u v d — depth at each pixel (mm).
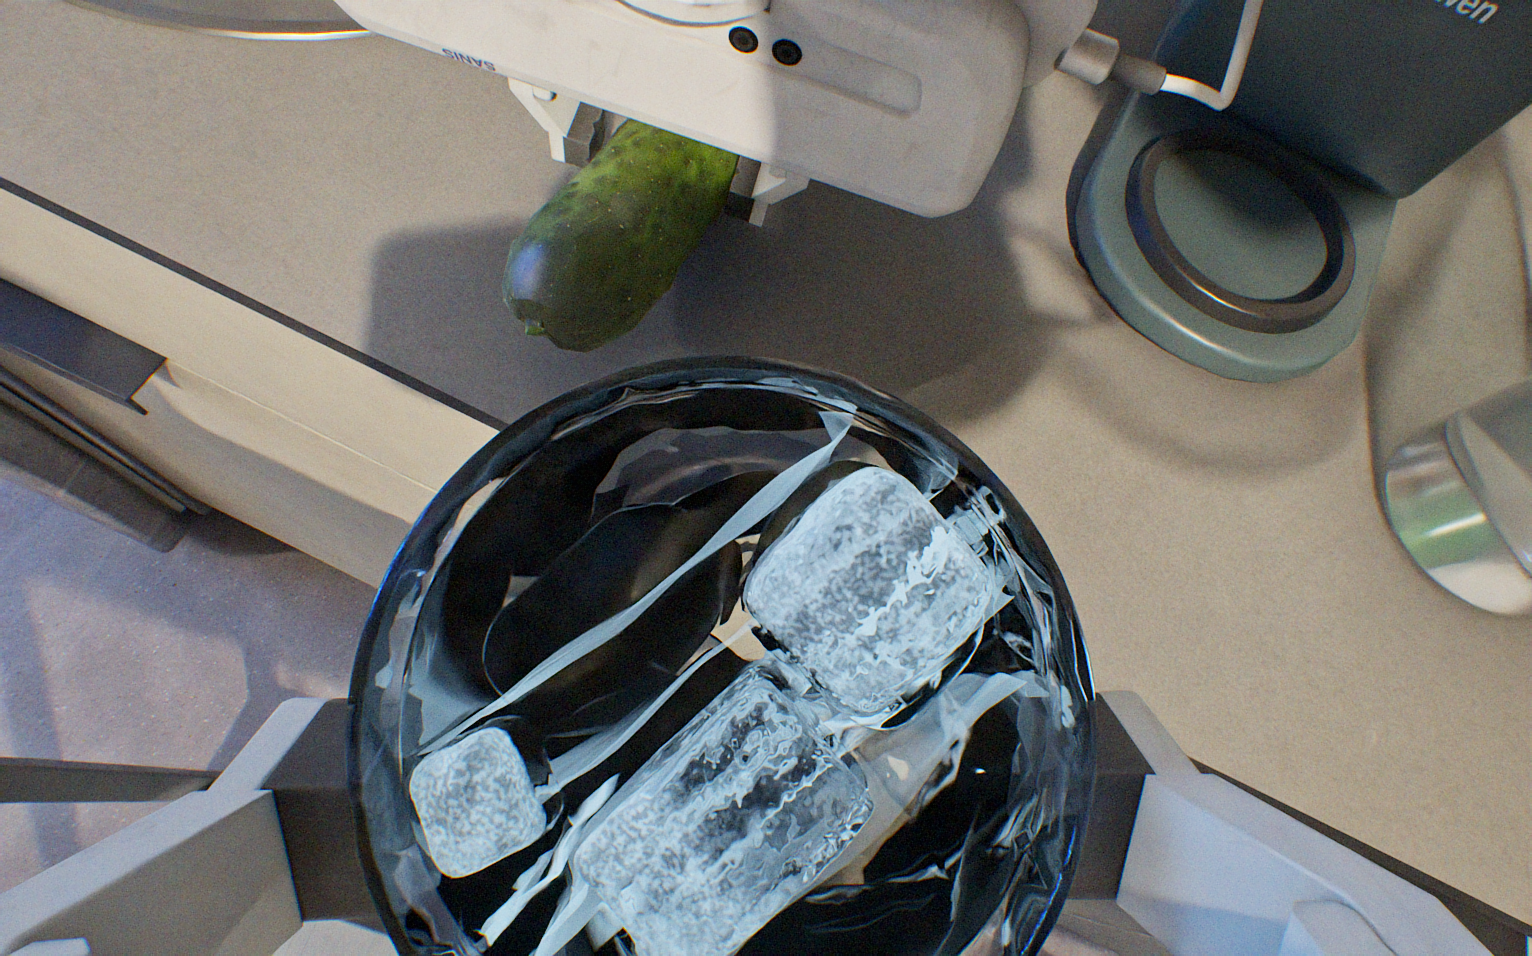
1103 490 316
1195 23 351
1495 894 282
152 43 319
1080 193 360
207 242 292
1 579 1046
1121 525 311
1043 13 200
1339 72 339
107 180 294
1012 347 334
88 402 696
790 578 90
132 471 941
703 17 195
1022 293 345
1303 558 320
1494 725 306
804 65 219
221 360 393
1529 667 318
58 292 413
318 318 288
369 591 1114
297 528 840
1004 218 359
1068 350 338
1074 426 325
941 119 221
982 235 354
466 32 234
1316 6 325
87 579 1062
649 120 250
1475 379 371
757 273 326
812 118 233
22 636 1027
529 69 241
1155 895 88
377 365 291
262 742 87
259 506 817
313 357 328
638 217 256
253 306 294
